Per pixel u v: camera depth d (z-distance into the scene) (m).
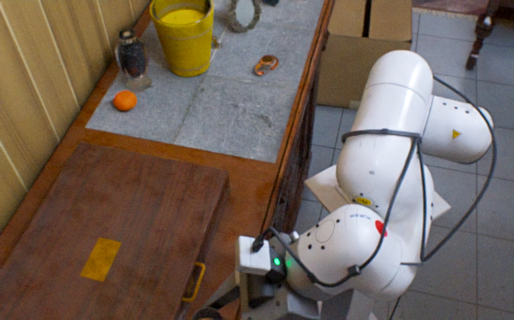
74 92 1.289
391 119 0.617
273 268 0.599
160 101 1.320
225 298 0.735
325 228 0.582
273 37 1.471
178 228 1.008
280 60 1.410
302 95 1.330
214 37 1.475
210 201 1.046
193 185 1.071
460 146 0.708
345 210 0.581
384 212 0.627
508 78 2.682
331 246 0.566
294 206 1.975
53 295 0.926
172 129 1.260
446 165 2.337
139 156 1.121
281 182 1.172
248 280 0.647
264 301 0.633
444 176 2.300
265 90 1.339
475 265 2.031
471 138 0.702
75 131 1.261
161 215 1.027
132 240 0.993
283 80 1.361
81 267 0.959
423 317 1.904
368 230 0.559
